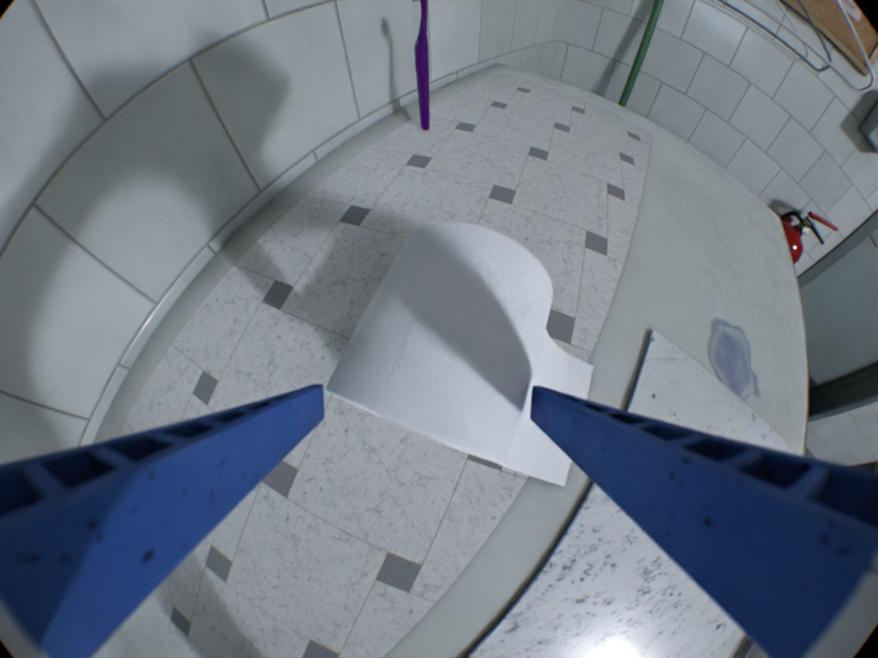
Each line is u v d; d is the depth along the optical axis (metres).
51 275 0.086
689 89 0.419
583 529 0.131
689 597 0.095
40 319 0.084
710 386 0.158
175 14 0.066
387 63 0.254
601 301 0.190
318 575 0.124
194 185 0.174
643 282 0.200
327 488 0.147
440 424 0.083
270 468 0.064
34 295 0.075
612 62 0.509
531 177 0.245
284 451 0.074
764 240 0.231
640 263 0.208
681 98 0.458
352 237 0.219
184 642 0.083
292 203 0.245
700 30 0.261
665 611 0.095
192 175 0.167
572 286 0.196
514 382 0.099
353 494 0.146
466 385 0.089
